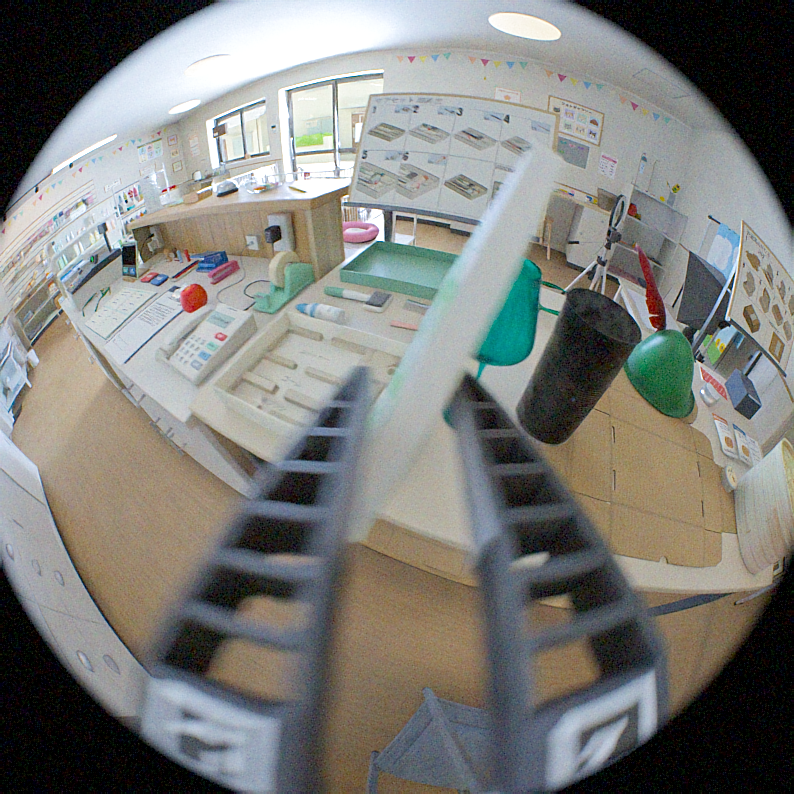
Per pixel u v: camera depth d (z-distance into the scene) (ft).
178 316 2.178
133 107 3.506
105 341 2.015
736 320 1.076
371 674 2.247
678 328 4.723
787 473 0.440
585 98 4.718
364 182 1.841
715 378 1.635
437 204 1.753
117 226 7.359
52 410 4.212
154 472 3.682
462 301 0.251
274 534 0.180
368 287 2.116
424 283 2.154
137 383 1.650
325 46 4.742
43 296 6.745
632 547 0.901
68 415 4.185
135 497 3.341
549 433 1.195
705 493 0.991
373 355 1.552
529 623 2.585
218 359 1.727
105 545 2.664
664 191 5.623
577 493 1.112
